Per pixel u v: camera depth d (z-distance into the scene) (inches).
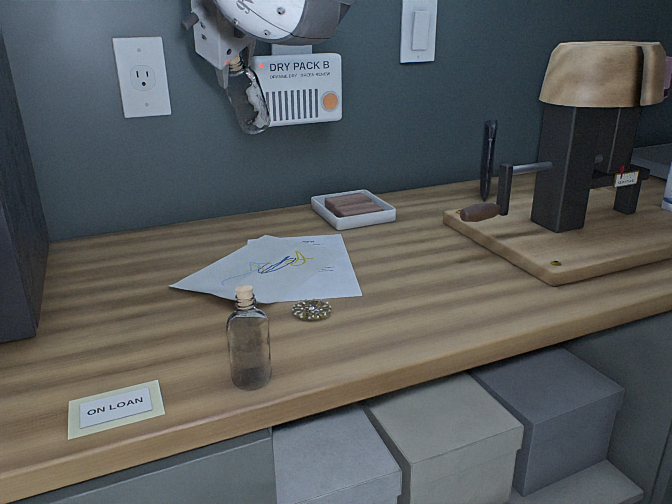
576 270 28.61
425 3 38.77
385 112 40.80
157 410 19.98
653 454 36.43
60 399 20.62
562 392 37.39
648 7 47.07
